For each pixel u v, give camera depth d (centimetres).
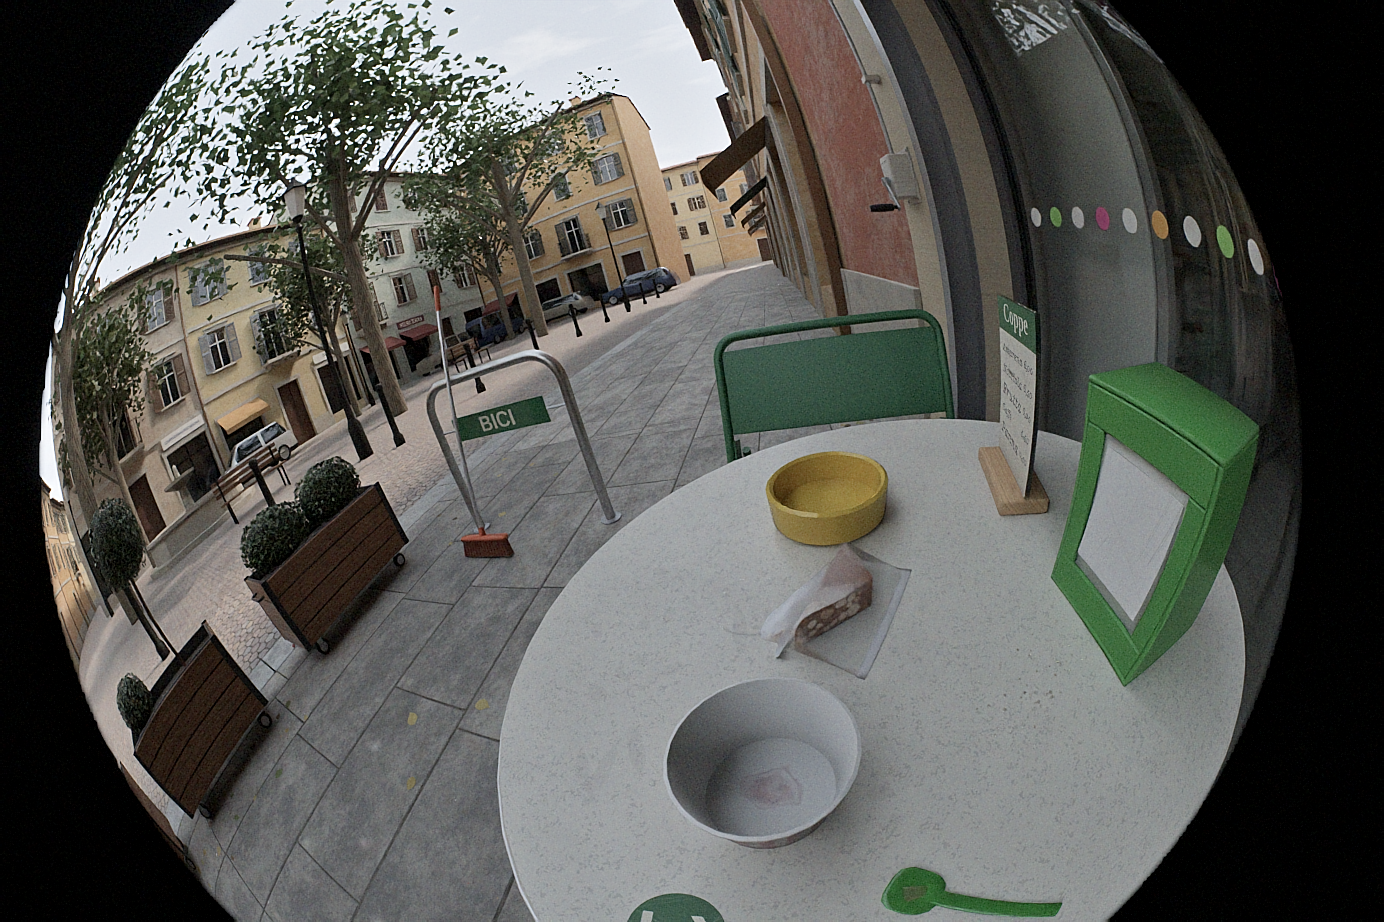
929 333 63.7
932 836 10.7
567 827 15.8
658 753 19.6
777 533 35.2
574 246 2578.1
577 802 17.3
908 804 12.7
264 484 301.9
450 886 51.9
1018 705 14.3
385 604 170.8
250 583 118.4
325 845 52.5
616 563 37.1
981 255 81.9
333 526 157.6
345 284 1156.6
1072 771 9.1
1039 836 7.4
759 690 17.2
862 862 11.0
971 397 103.6
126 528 48.7
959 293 92.0
